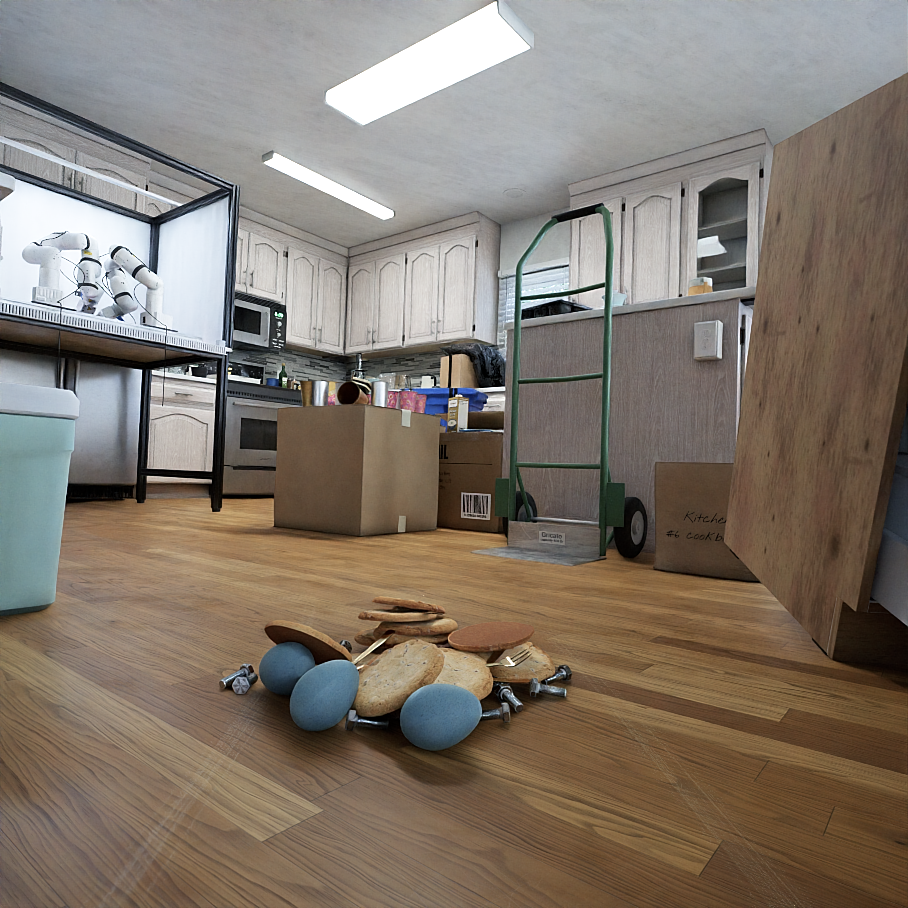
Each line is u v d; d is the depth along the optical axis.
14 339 3.407
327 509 2.570
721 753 0.614
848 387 0.934
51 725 0.624
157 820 0.465
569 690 0.780
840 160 0.976
